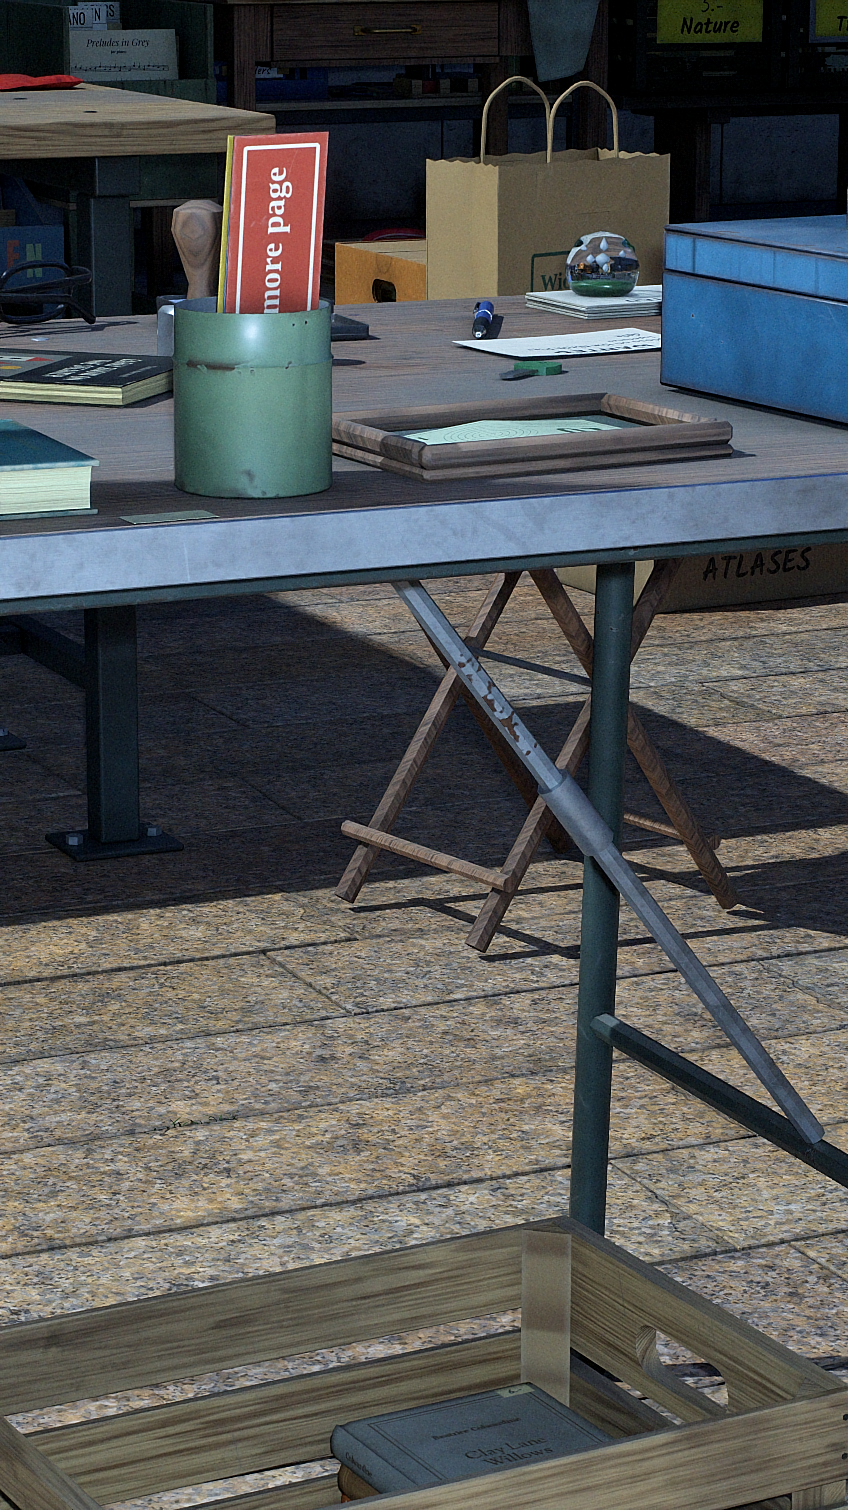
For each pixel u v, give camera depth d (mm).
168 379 2006
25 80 4143
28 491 1631
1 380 1974
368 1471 2181
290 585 1737
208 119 3748
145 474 1748
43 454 1649
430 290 3530
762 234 1950
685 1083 2389
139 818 3938
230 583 1724
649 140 10826
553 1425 2220
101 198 3773
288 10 6895
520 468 1746
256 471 1678
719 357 1968
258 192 1651
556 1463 1977
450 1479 1952
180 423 1692
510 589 3759
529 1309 2318
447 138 10556
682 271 1989
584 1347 2300
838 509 1763
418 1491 1938
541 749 2120
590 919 2486
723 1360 2160
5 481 1625
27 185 6983
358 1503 1924
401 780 3725
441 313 2350
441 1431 2211
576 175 3498
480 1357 2312
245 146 1639
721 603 5202
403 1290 2274
